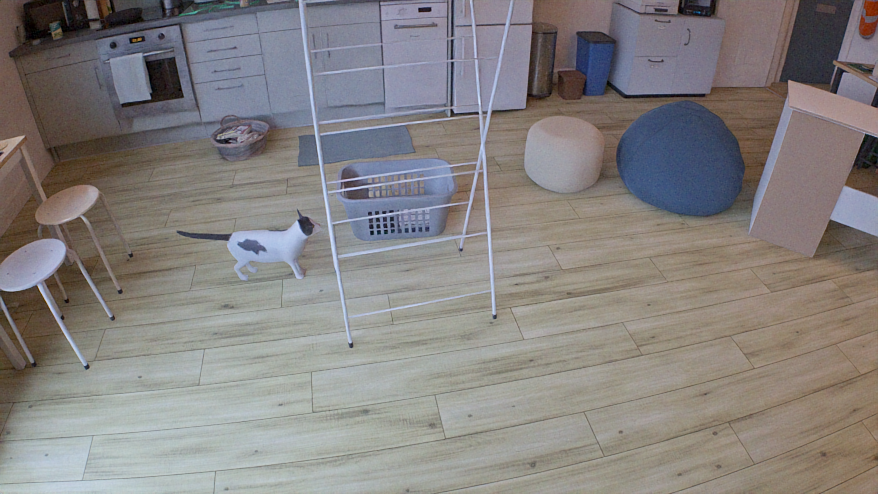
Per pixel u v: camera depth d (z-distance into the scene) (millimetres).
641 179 2799
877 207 2223
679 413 1806
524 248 2585
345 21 3285
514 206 2884
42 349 1979
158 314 2184
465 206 2880
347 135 3576
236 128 3368
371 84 3588
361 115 3779
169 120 3397
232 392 1871
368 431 1760
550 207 2881
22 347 1832
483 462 1670
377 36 3392
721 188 2680
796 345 2050
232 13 3047
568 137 2818
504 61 3626
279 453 1677
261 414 1799
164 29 2990
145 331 2099
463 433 1759
